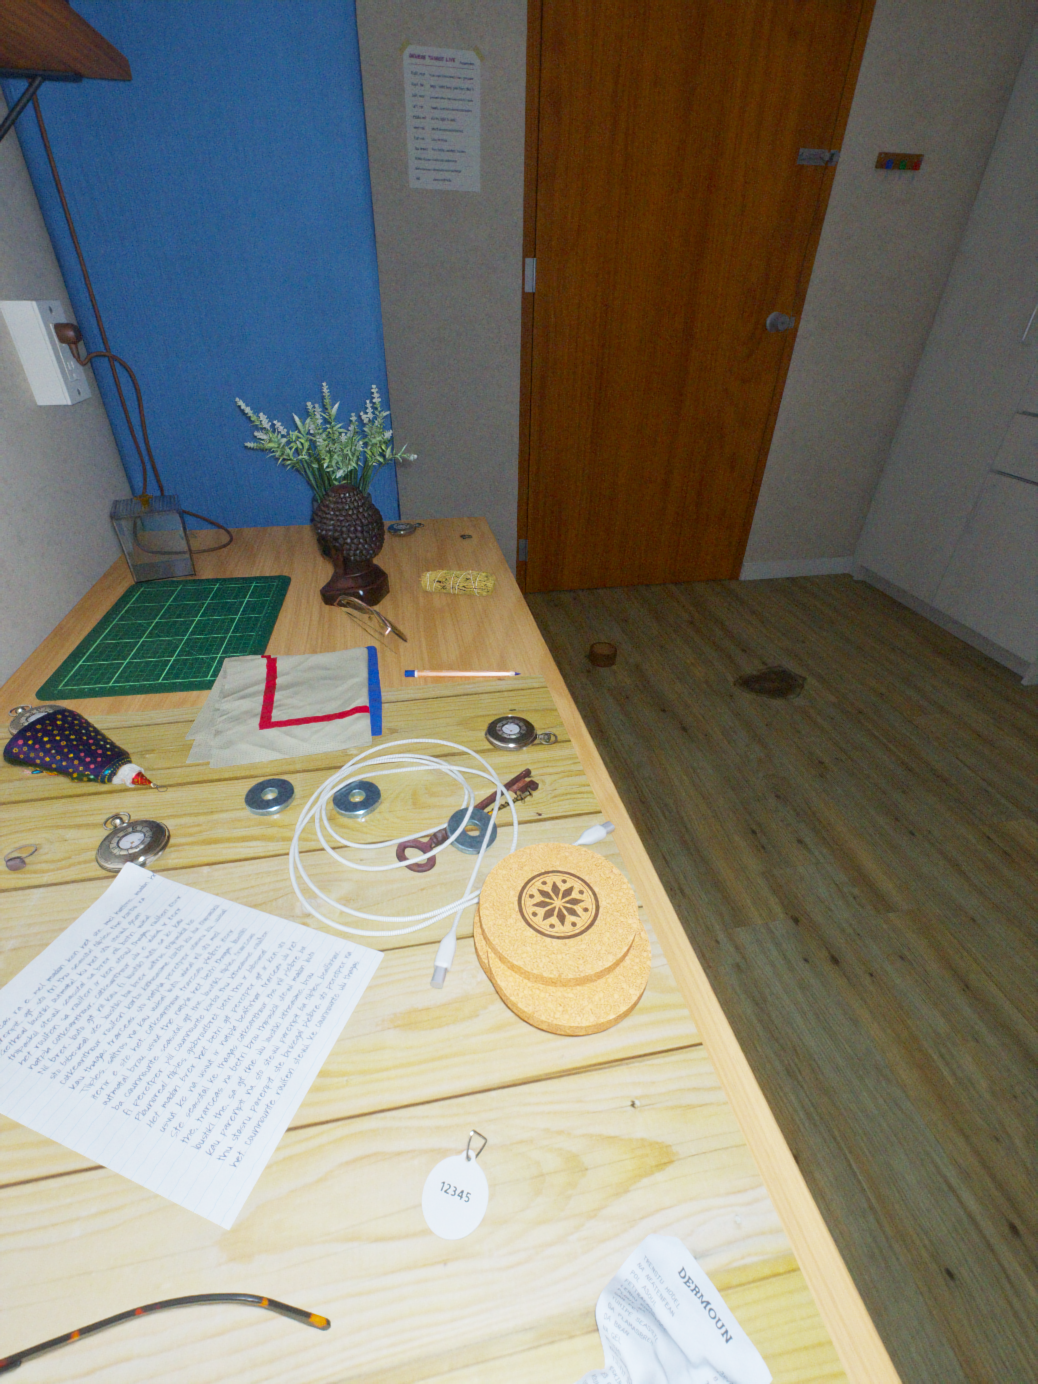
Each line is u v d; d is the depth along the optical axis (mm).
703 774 1658
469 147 1767
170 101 820
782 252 2068
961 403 2164
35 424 809
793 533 2678
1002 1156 937
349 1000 372
